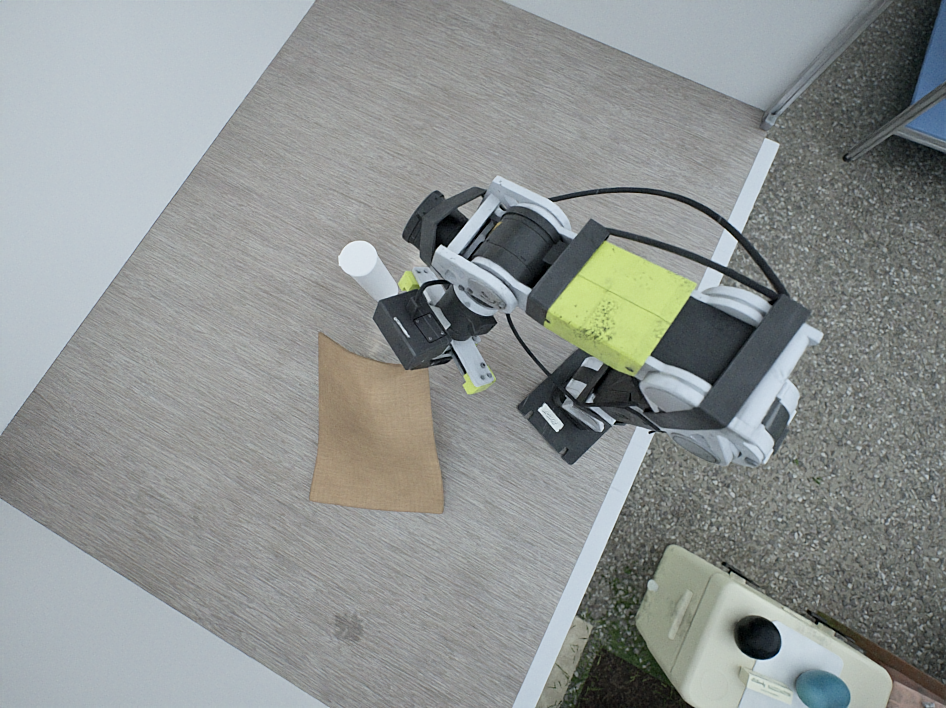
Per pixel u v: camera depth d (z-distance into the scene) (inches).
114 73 20.44
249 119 27.43
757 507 56.30
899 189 65.17
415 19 28.85
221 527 22.54
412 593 21.83
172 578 22.07
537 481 22.86
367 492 22.58
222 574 22.09
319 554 22.23
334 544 22.32
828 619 51.94
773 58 24.11
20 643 16.47
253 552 22.28
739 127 26.99
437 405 23.71
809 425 58.33
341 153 26.88
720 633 40.77
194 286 25.22
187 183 26.56
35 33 17.28
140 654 18.51
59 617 18.26
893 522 55.78
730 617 41.04
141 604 21.01
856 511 56.09
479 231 13.64
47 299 22.49
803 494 56.57
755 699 39.51
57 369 24.31
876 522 55.80
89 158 21.18
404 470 21.31
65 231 21.74
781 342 8.03
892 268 62.68
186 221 26.05
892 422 58.31
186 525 22.58
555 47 28.30
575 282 9.72
